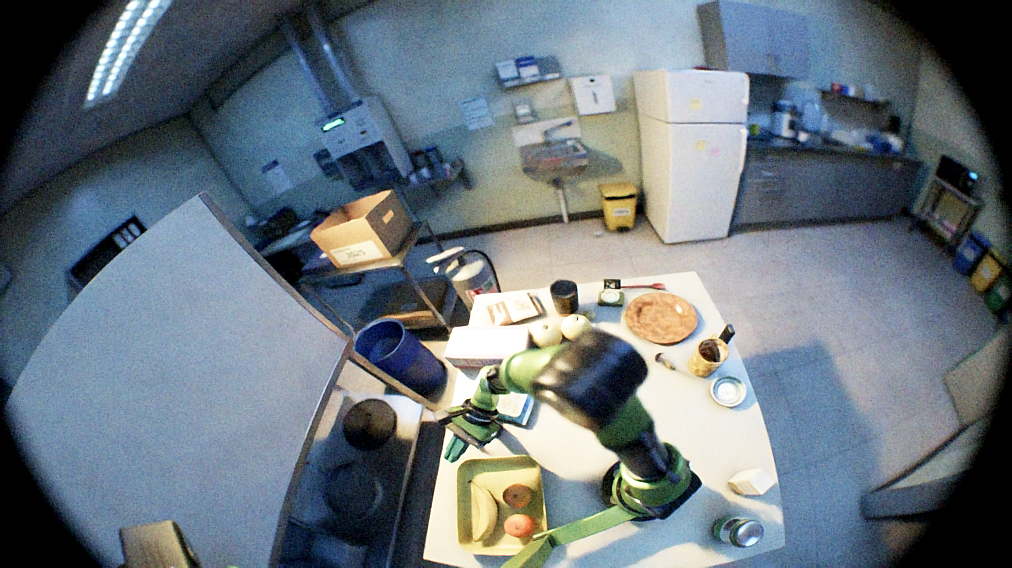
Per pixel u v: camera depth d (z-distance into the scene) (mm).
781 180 1387
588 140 1969
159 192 1500
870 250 1207
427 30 1331
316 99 1732
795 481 585
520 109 1754
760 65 968
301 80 1570
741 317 1343
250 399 476
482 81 1664
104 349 191
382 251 1285
